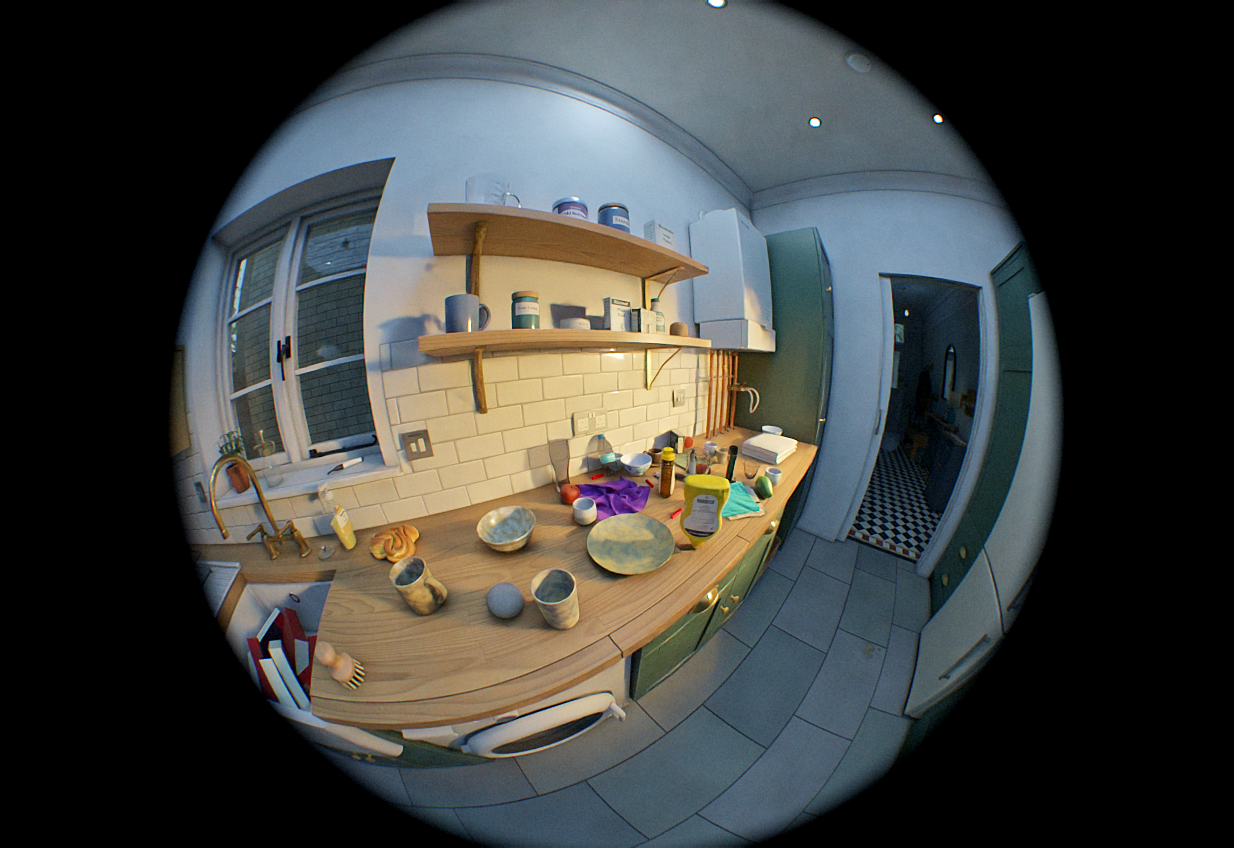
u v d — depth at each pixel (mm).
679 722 444
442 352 435
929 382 1855
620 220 590
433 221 306
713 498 432
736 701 482
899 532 1025
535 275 651
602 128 579
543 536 554
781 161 743
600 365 856
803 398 1060
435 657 197
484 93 253
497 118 354
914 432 2056
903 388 2731
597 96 462
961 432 823
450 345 380
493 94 275
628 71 306
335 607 173
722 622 806
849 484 1185
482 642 256
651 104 527
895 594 584
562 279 705
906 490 1474
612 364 883
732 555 458
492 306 601
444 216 304
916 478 1586
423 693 124
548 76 295
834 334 1157
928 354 1898
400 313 449
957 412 944
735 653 734
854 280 922
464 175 410
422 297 475
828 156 500
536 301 534
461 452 625
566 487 699
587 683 314
